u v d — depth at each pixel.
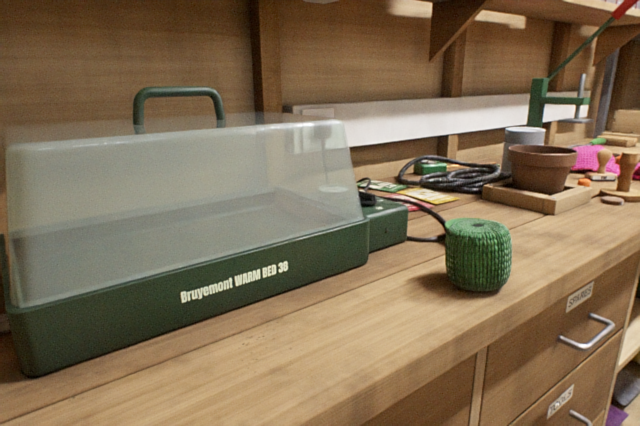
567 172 0.825
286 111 0.909
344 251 0.550
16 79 0.639
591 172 1.056
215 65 0.815
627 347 1.031
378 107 1.030
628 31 1.541
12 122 0.648
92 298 0.376
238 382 0.360
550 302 0.548
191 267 0.427
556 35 1.504
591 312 0.741
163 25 0.744
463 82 1.273
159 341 0.417
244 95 0.864
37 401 0.340
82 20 0.672
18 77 0.640
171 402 0.338
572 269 0.568
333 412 0.338
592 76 1.768
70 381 0.363
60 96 0.677
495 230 0.486
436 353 0.410
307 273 0.521
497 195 0.866
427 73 1.171
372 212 0.612
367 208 0.632
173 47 0.762
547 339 0.649
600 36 1.613
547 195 0.806
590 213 0.796
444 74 1.201
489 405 0.579
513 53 1.393
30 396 0.346
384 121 1.053
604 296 0.764
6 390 0.353
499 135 1.453
